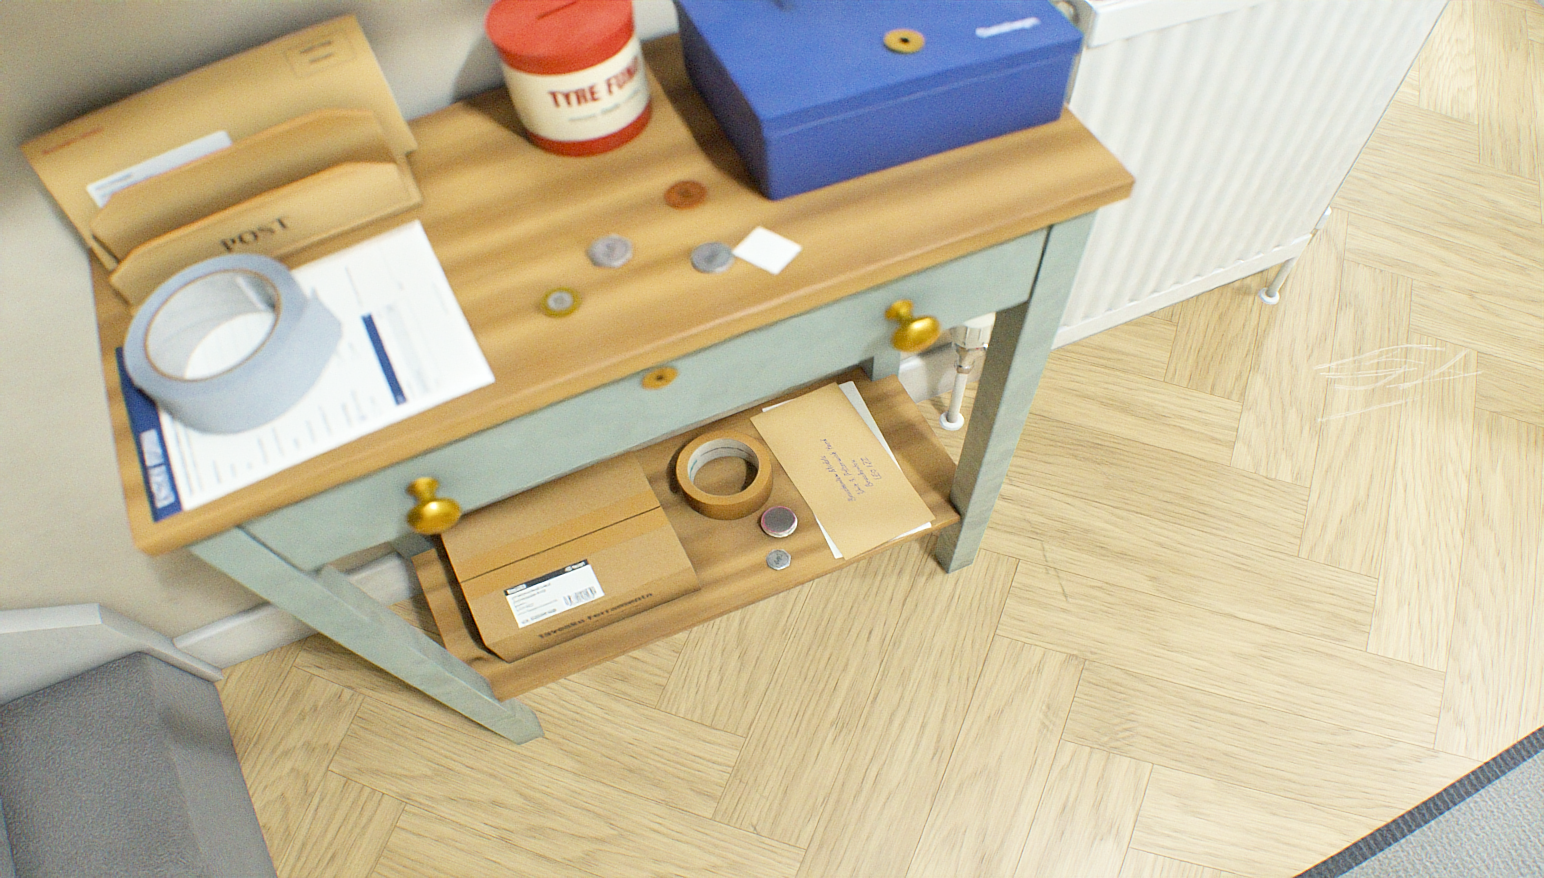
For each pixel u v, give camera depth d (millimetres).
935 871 1186
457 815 1231
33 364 744
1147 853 1183
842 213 638
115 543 999
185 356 599
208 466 570
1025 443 1448
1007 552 1374
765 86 583
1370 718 1244
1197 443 1439
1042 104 647
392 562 1269
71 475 878
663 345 600
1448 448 1421
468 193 658
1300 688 1269
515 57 588
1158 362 1503
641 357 601
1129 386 1486
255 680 1318
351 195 622
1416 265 1578
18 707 1115
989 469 1060
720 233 634
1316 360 1498
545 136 655
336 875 1195
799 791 1237
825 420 1246
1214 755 1235
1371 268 1576
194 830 1055
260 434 578
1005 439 1002
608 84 619
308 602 718
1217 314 1540
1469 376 1477
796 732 1272
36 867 1023
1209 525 1381
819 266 619
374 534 678
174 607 1161
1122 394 1480
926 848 1199
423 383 589
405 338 604
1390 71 1030
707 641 1331
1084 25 797
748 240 630
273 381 556
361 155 641
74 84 564
